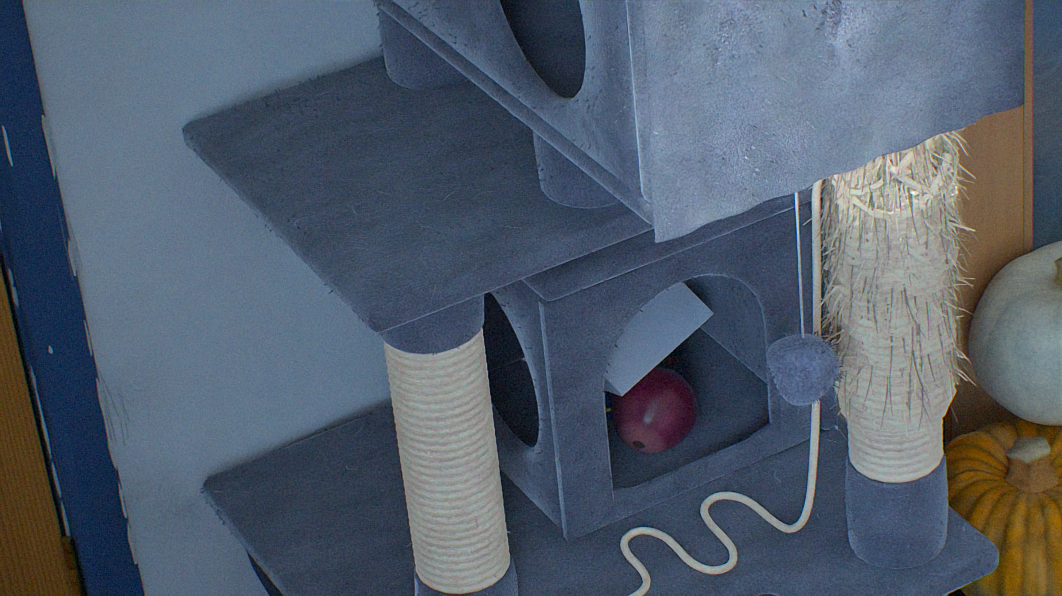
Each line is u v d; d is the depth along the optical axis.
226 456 2.535
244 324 2.481
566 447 2.313
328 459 2.496
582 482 2.339
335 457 2.497
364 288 2.083
